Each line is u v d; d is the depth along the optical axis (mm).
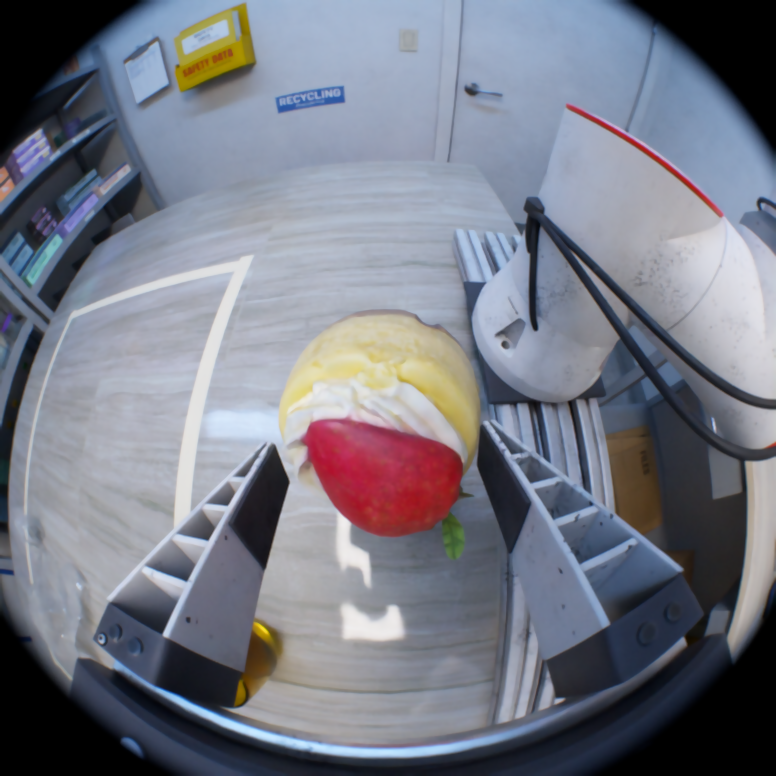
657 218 68
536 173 988
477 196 437
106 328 330
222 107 630
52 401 265
